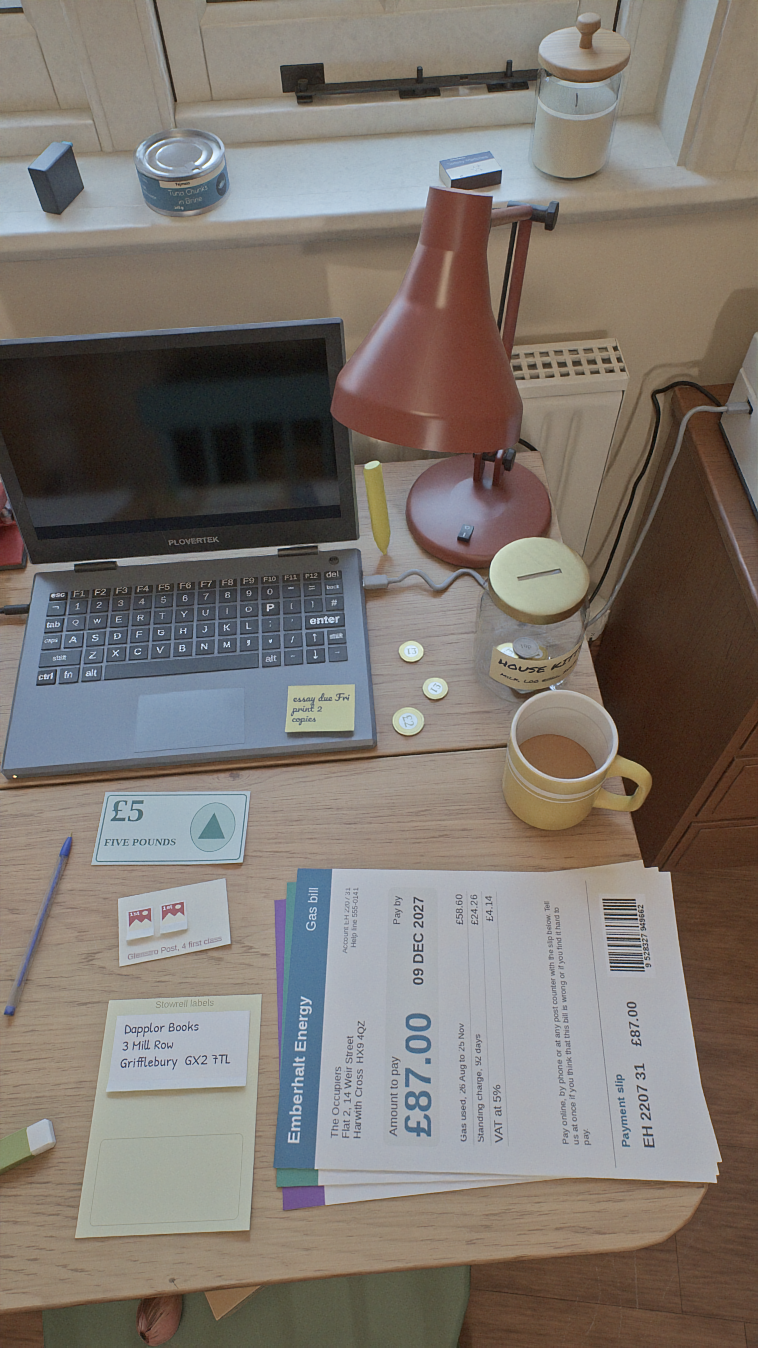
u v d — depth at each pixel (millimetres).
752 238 966
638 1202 600
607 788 761
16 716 796
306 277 960
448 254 527
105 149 932
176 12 869
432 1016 662
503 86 923
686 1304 1173
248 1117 632
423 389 535
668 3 867
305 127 931
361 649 825
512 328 808
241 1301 765
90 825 756
